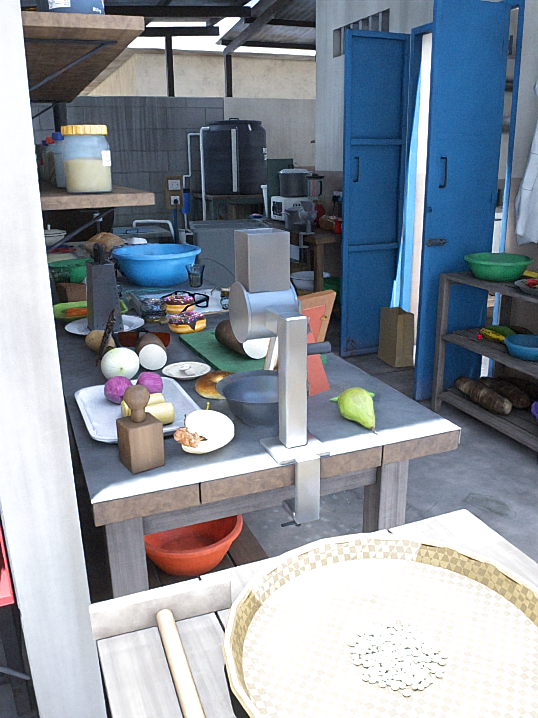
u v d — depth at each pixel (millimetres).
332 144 4958
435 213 3161
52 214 4180
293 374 968
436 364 3250
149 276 2299
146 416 970
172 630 749
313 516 1005
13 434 782
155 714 659
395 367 4038
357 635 763
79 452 1021
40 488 815
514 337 2920
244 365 1401
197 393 1272
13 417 776
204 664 727
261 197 6887
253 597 802
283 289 1042
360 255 4088
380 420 1129
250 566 905
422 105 4000
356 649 733
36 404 782
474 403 3149
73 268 2260
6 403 768
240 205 7664
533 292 2618
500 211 5205
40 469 808
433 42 2907
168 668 721
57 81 1656
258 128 6766
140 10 5758
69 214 4221
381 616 795
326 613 802
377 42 3721
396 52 3784
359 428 1097
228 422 1022
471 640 750
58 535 843
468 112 3069
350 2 4427
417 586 850
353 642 748
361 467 1032
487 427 3127
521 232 2921
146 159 7096
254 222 4555
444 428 1091
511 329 3183
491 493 2514
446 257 3262
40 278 742
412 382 3767
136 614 773
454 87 3001
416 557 895
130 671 717
